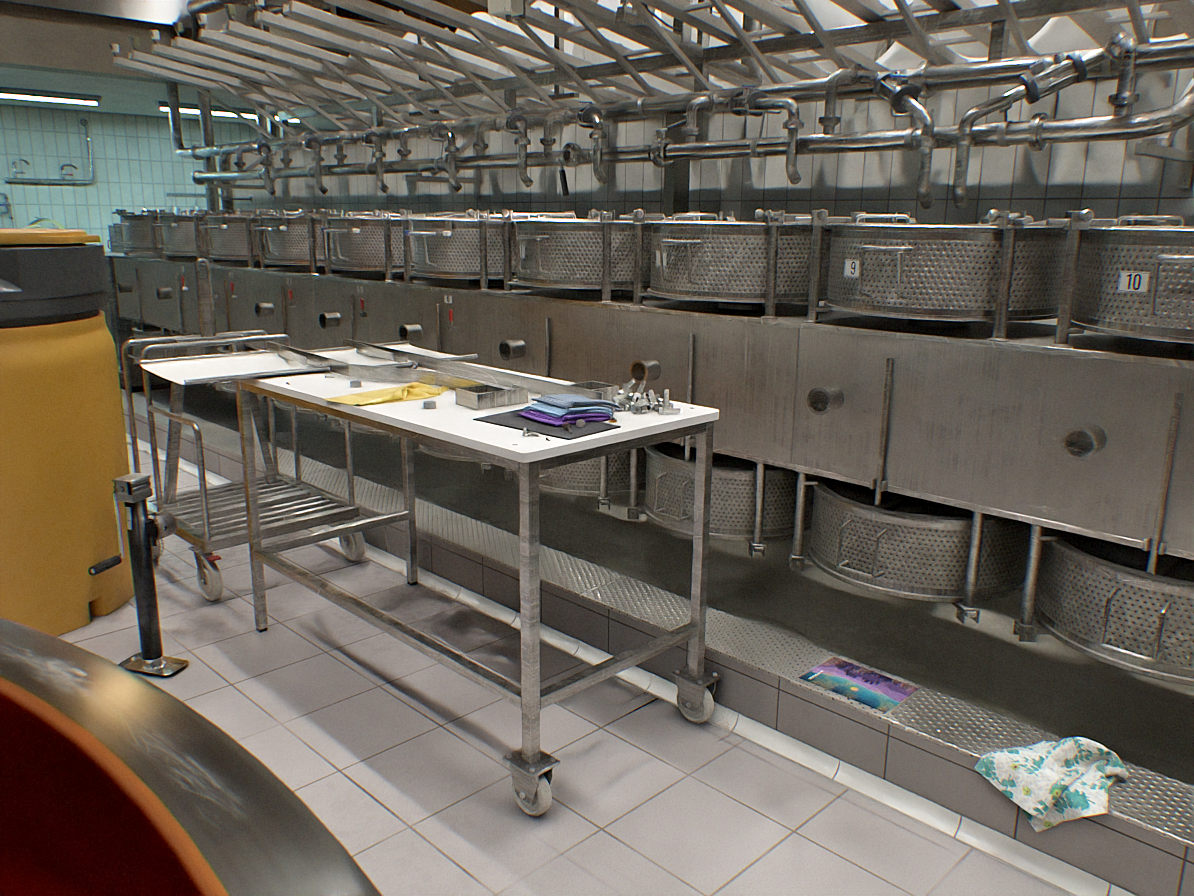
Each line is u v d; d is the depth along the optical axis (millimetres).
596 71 4786
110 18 7340
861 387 2628
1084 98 3182
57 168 10044
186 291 5849
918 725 2133
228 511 3573
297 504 3667
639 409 2274
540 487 3599
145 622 2734
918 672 2724
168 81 7764
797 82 3689
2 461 2794
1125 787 1906
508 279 3662
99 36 7308
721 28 4051
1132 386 2139
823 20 4881
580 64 4933
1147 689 2637
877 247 2406
